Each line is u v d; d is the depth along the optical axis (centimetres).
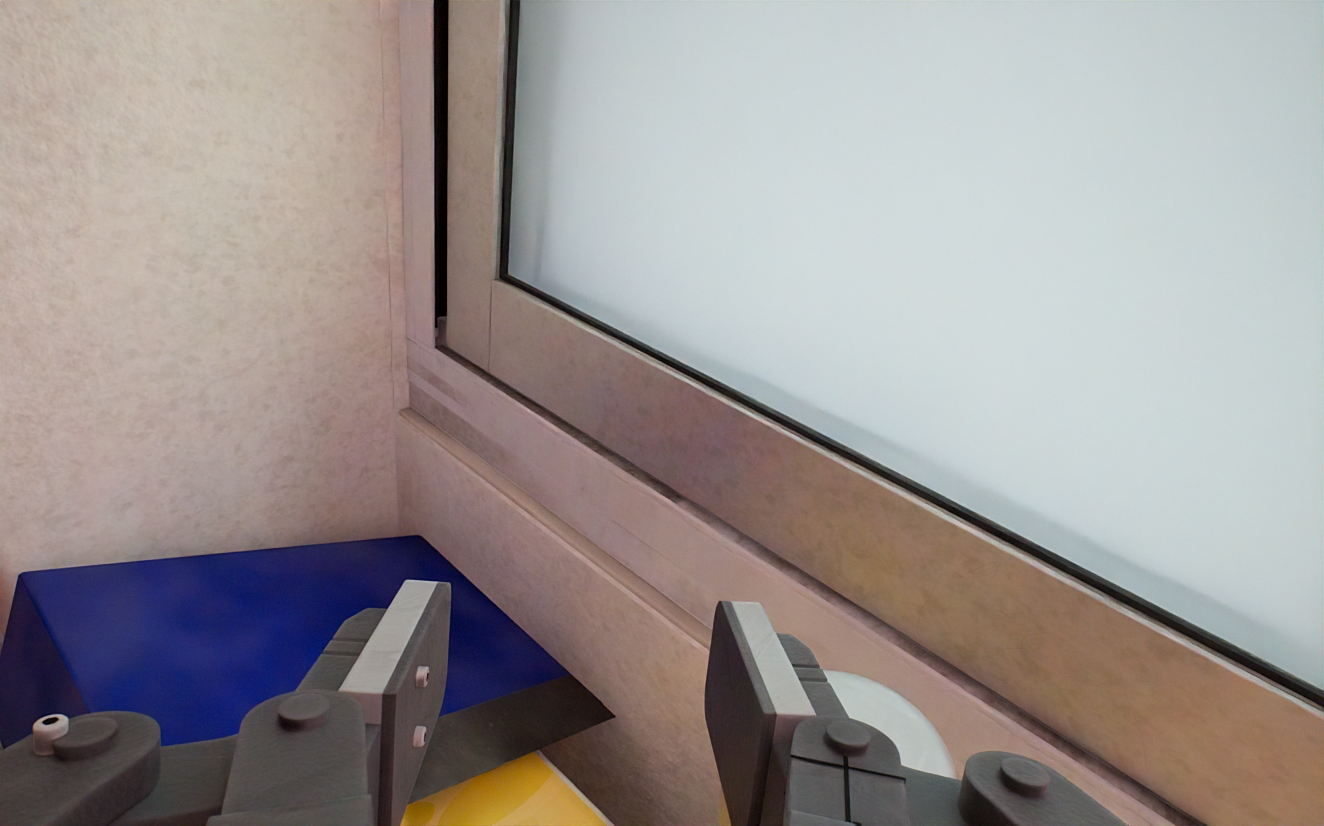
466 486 51.4
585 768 51.6
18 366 37.6
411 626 10.7
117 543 44.9
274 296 45.5
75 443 41.0
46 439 39.9
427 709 11.3
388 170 47.1
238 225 42.3
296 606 44.6
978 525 30.0
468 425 51.2
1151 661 26.4
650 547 42.0
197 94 38.2
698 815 44.2
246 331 45.2
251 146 41.1
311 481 52.9
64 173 35.7
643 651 43.2
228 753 8.3
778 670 10.6
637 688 44.7
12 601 38.7
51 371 38.8
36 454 39.9
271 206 43.2
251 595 43.9
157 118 37.5
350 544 53.0
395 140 46.6
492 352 48.2
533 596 49.6
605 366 41.3
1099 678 27.8
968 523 30.2
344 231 47.0
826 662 35.5
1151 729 27.1
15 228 35.3
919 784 9.0
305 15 40.3
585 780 52.0
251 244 43.3
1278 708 24.2
